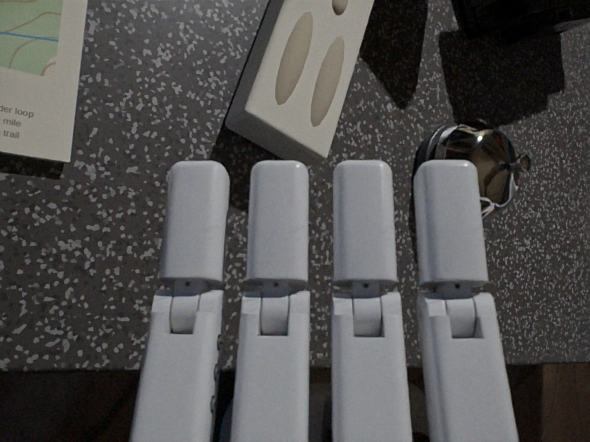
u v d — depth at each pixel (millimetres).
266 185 109
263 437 88
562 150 497
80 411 1054
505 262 426
